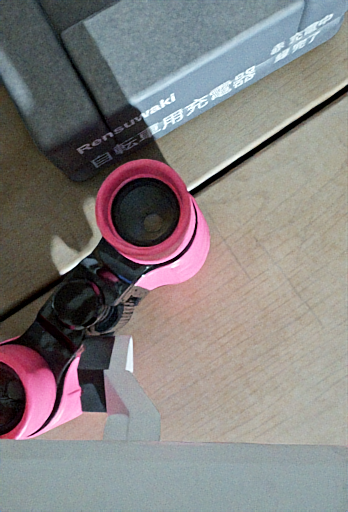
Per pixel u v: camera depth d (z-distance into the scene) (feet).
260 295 0.727
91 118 0.602
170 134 0.768
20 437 0.469
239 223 0.743
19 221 0.769
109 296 0.522
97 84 0.604
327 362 0.709
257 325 0.722
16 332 0.748
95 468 0.341
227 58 0.621
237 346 0.721
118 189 0.503
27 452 0.353
